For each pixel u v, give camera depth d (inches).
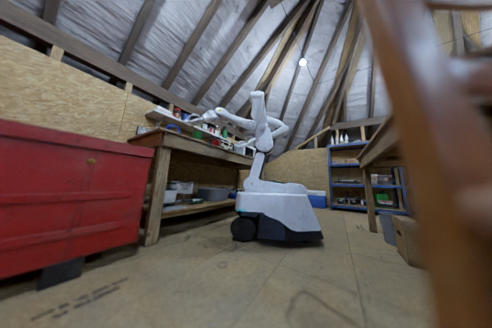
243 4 58.24
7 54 31.39
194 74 68.05
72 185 21.95
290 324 15.79
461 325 4.00
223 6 55.64
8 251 17.42
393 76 6.27
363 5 8.24
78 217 22.26
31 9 36.93
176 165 63.18
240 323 15.70
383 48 6.83
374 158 35.56
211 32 59.65
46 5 35.73
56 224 20.49
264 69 85.84
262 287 21.25
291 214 36.58
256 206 37.35
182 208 41.22
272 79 87.41
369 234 46.79
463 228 4.07
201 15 54.35
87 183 23.28
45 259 19.55
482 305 3.70
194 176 70.86
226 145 71.77
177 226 48.01
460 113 4.87
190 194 56.79
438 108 4.98
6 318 15.34
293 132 119.55
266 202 37.61
